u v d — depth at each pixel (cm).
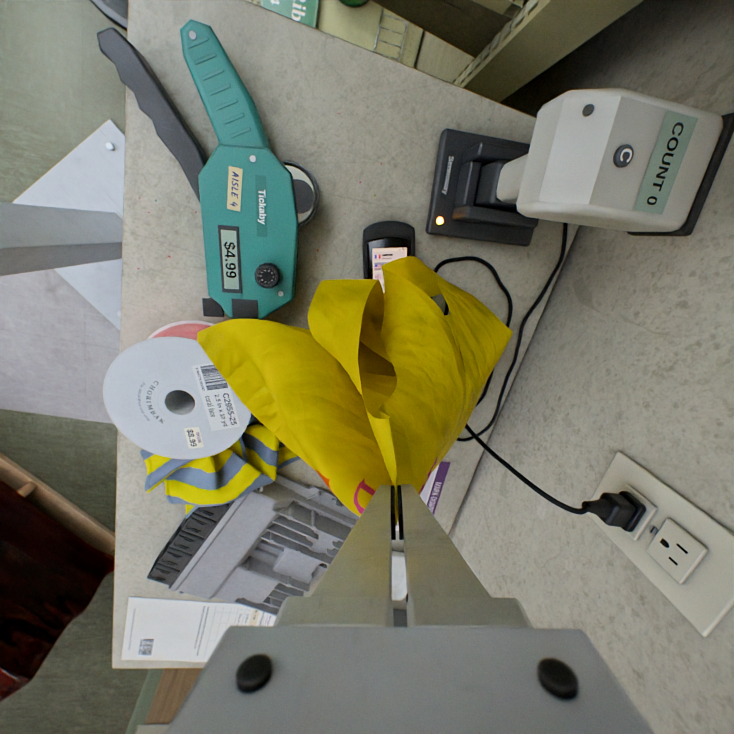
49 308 114.2
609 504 27.7
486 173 31.8
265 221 31.4
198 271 36.0
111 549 149.2
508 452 46.5
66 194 102.8
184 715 5.5
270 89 31.4
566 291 41.8
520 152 31.1
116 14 89.0
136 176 32.3
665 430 28.1
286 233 32.0
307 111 32.4
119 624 51.8
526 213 23.1
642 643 26.8
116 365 31.8
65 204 103.6
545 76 55.2
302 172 31.3
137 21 28.5
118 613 51.1
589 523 33.1
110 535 146.7
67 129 98.4
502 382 46.1
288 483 46.1
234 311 33.8
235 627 7.2
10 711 178.8
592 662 6.2
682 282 29.0
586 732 5.1
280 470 46.1
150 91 27.7
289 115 32.3
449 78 58.5
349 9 83.2
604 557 31.0
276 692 5.8
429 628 7.0
